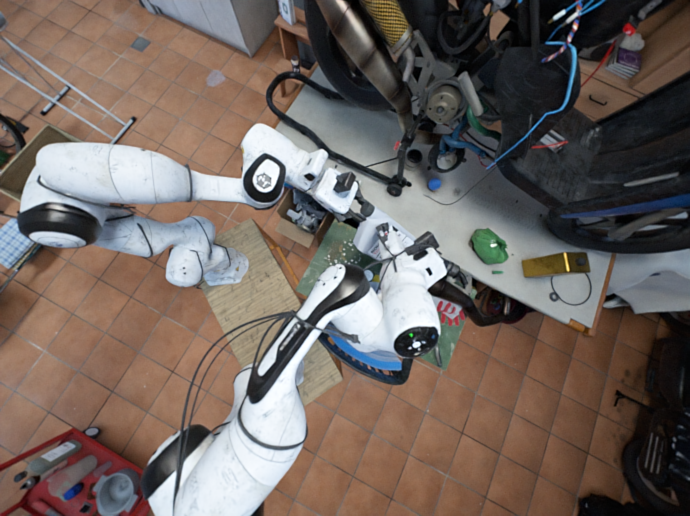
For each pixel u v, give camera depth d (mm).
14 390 1517
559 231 1000
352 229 1098
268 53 2134
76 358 1568
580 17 416
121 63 2047
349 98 887
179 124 1952
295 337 311
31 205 379
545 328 1739
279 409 292
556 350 1711
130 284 1678
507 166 701
